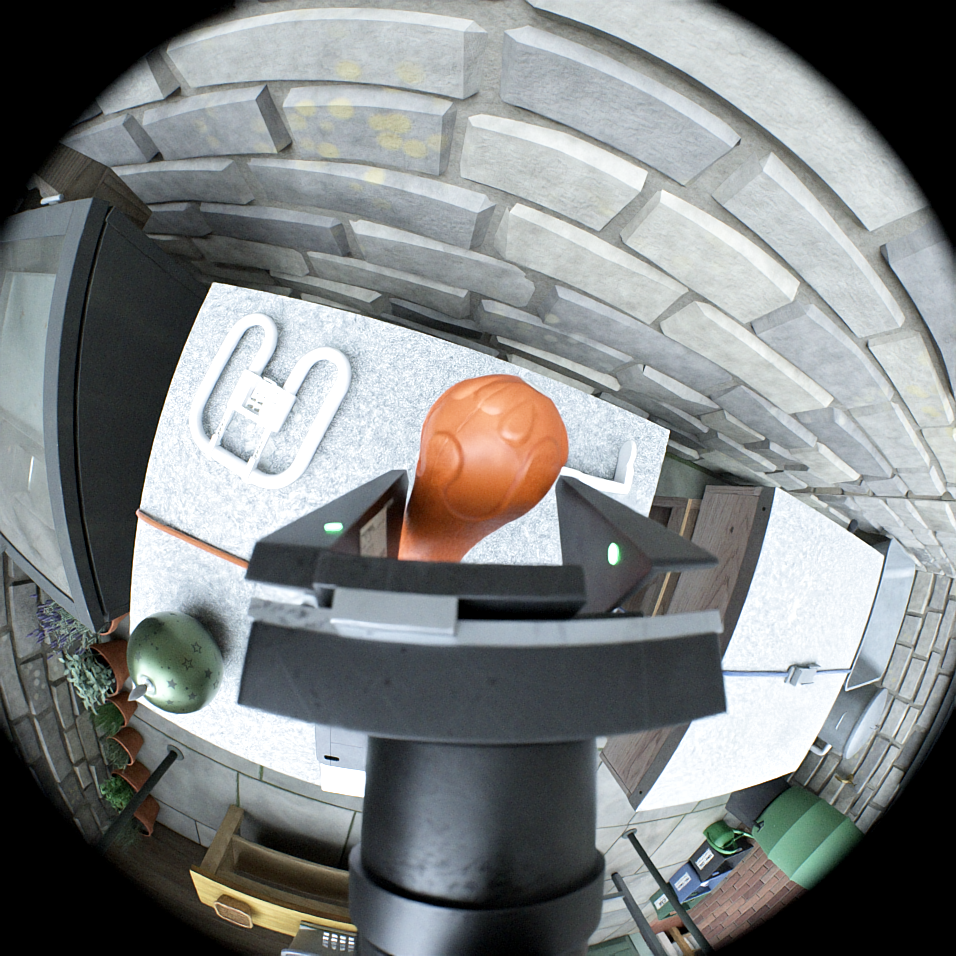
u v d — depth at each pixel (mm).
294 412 309
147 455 425
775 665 391
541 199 363
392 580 67
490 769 53
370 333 317
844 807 817
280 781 1110
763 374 517
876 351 294
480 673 61
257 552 73
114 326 280
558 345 774
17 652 496
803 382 476
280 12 117
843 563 412
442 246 541
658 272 433
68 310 200
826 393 474
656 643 63
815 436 645
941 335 167
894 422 383
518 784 52
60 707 662
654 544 83
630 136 230
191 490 296
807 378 471
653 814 1350
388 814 52
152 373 385
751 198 225
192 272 808
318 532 83
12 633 490
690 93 159
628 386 827
